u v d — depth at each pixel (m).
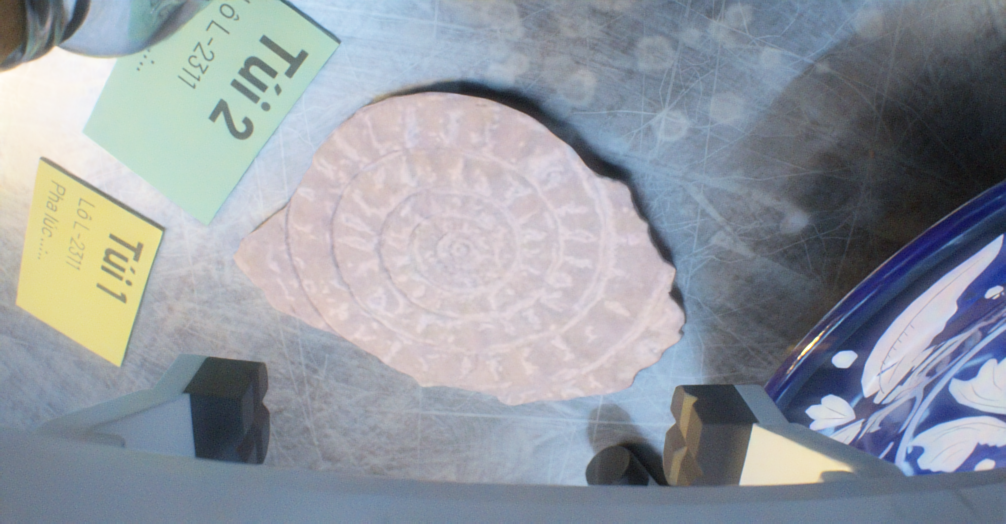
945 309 0.162
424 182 0.195
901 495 0.081
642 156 0.190
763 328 0.215
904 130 0.175
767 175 0.188
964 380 0.203
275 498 0.076
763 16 0.165
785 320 0.213
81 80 0.196
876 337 0.169
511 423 0.250
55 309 0.249
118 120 0.200
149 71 0.191
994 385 0.203
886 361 0.173
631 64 0.176
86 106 0.200
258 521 0.072
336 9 0.177
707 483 0.122
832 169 0.184
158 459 0.081
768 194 0.191
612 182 0.189
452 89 0.186
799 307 0.210
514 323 0.218
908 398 0.195
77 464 0.076
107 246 0.228
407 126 0.186
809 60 0.169
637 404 0.238
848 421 0.187
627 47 0.174
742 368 0.225
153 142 0.203
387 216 0.202
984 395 0.205
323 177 0.198
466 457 0.262
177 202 0.214
